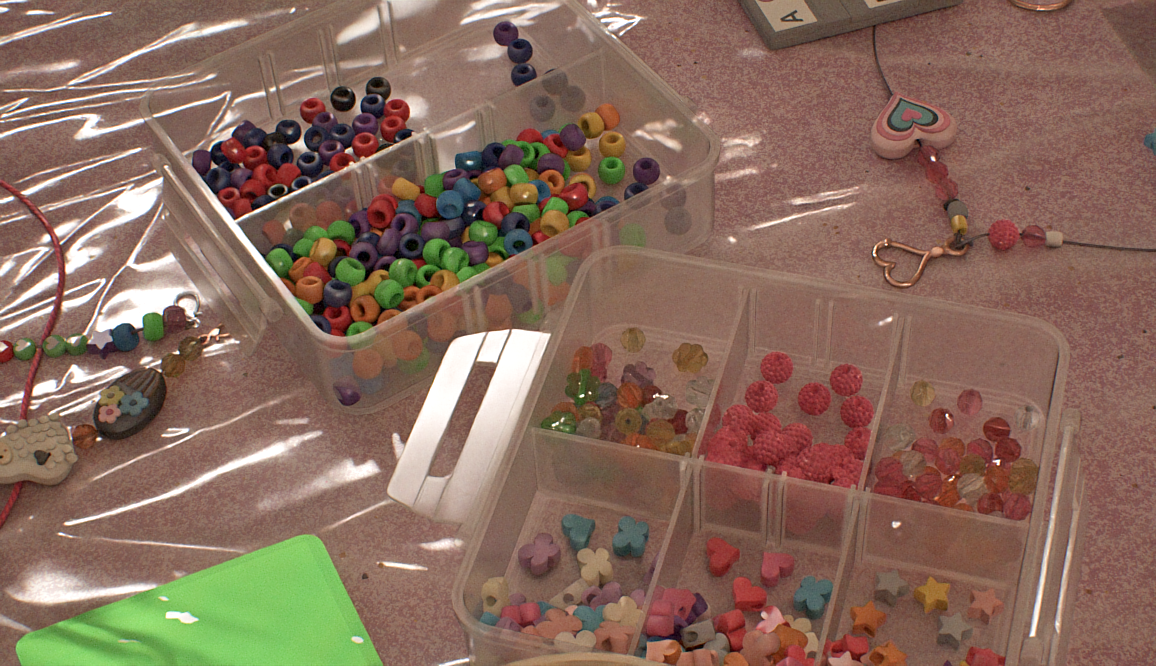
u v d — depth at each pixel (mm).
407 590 552
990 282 621
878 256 627
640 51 701
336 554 561
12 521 573
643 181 647
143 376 599
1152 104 673
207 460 586
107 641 539
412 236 610
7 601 554
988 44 696
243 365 610
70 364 613
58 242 647
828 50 697
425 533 565
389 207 617
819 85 685
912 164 657
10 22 728
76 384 608
